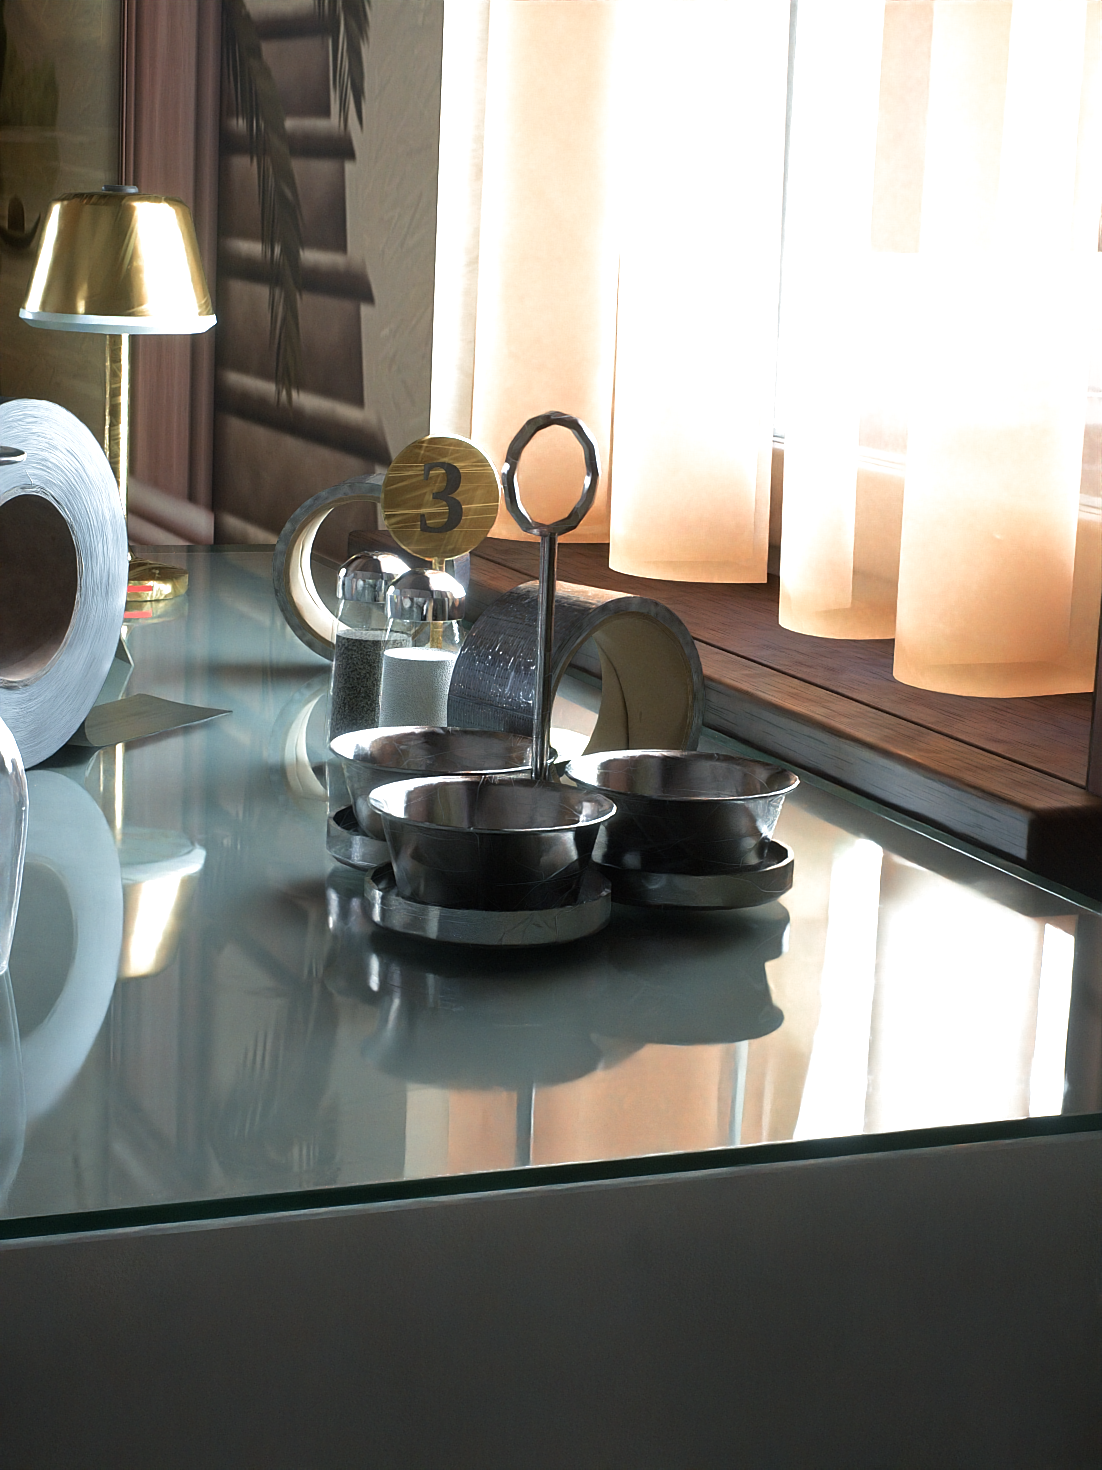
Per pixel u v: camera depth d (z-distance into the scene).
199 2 2.290
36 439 1.194
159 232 1.643
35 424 1.192
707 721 1.382
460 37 1.800
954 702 1.338
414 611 1.209
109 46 2.556
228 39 2.221
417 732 1.109
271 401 2.151
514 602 1.133
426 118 1.828
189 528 2.371
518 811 1.021
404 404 1.884
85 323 1.631
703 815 1.011
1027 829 1.122
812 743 1.284
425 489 1.370
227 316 2.249
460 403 1.847
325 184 2.018
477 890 0.958
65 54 2.708
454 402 1.845
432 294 1.829
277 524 2.148
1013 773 1.183
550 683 1.027
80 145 2.667
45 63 2.784
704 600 1.624
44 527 1.227
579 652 1.522
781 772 1.060
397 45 1.873
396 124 1.880
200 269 1.673
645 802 1.012
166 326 1.642
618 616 1.119
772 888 1.027
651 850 1.019
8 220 2.960
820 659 1.442
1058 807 1.124
